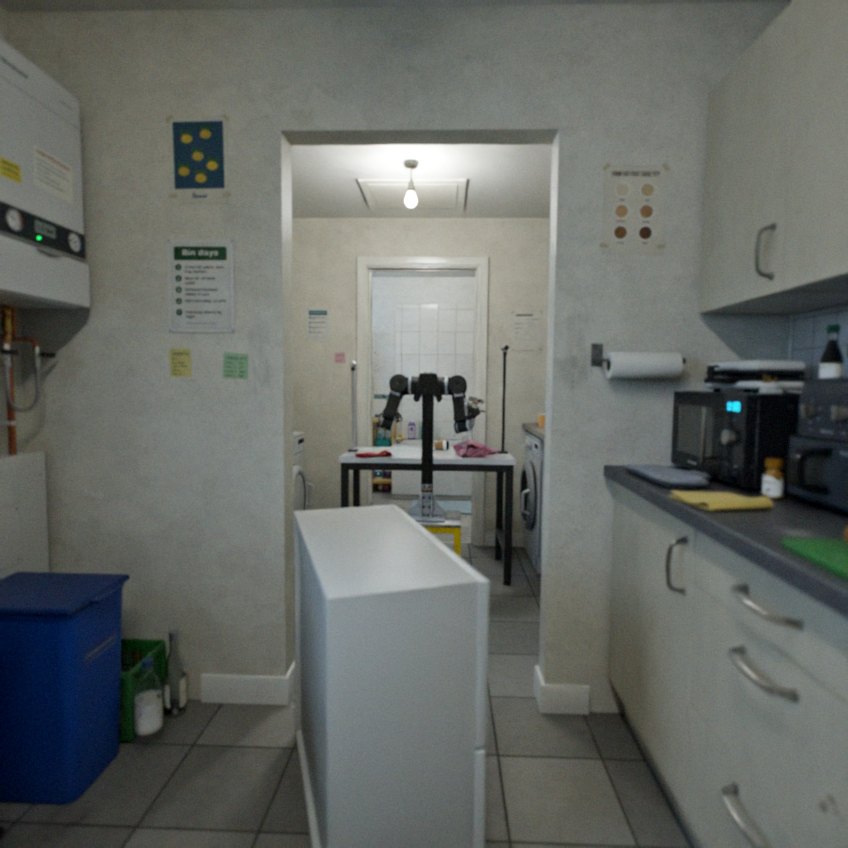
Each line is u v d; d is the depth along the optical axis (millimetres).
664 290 1871
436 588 1144
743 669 986
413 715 1147
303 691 1732
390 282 6043
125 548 2004
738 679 1086
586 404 1908
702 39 1811
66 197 1771
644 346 1887
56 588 1607
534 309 3876
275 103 1875
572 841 1421
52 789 1518
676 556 1383
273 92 1873
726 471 1492
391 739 1135
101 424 1975
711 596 1204
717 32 1808
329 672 1083
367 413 3973
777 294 1440
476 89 1848
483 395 3913
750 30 1804
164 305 1937
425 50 1845
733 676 1105
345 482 3193
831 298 1494
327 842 1116
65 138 1764
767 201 1455
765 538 1001
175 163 1900
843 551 890
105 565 2011
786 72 1380
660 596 1481
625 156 1846
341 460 3174
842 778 801
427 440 2883
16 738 1506
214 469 1971
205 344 1941
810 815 870
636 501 1676
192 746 1774
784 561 882
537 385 3912
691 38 1812
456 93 1851
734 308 1708
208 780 1624
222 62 1872
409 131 1878
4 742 1508
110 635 1656
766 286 1455
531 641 2521
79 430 1979
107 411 1971
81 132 1906
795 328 1821
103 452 1982
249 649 2013
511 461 3154
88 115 1901
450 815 1192
